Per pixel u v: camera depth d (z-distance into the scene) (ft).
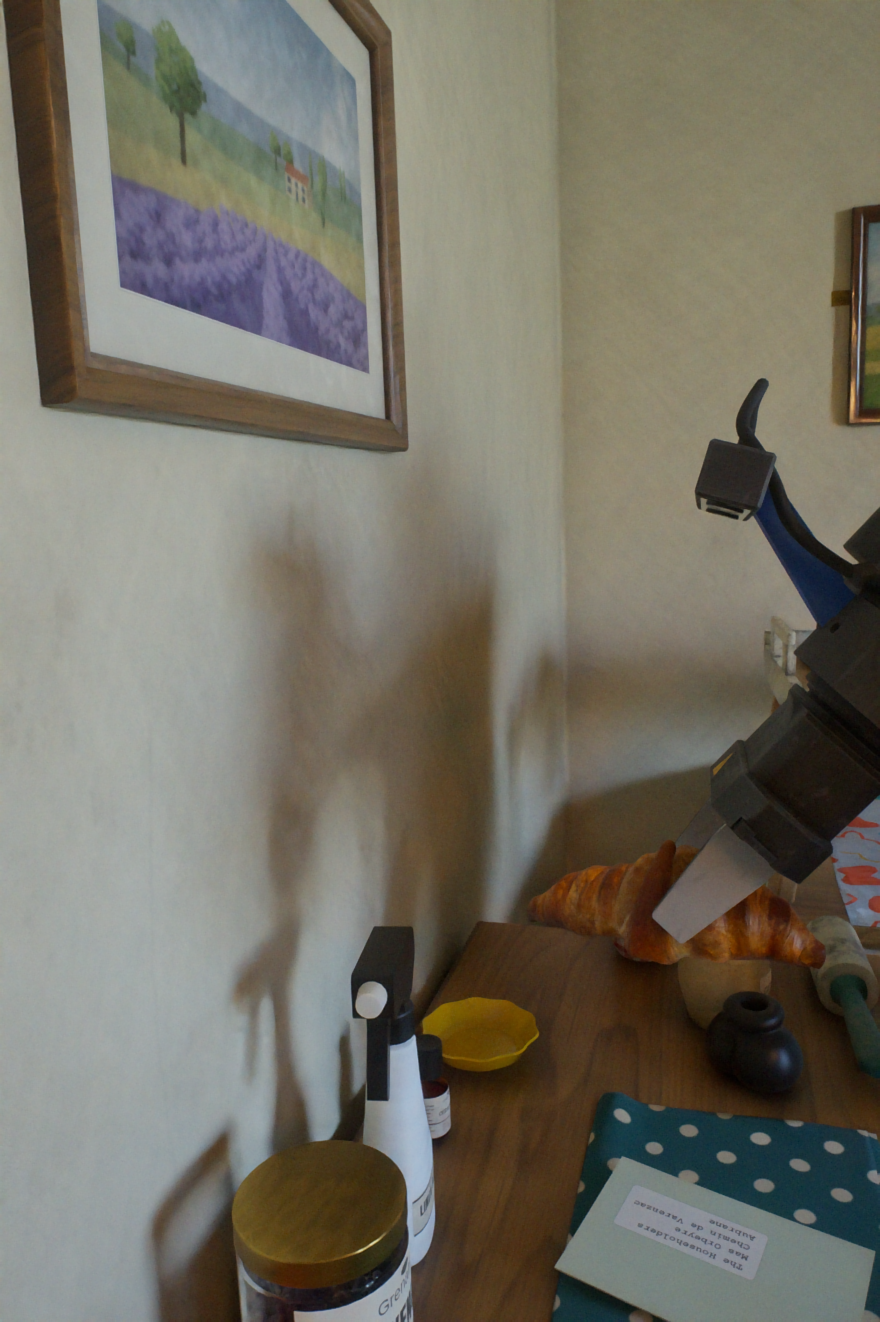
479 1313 1.811
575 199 5.415
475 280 3.699
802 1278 1.840
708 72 5.125
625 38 5.210
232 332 1.830
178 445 1.679
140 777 1.576
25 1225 1.318
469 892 3.688
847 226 5.062
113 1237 1.512
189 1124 1.731
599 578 5.722
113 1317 1.513
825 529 5.333
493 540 4.030
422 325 3.046
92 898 1.457
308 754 2.224
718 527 5.488
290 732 2.130
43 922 1.351
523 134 4.573
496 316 4.051
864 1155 2.191
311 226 2.178
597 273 5.447
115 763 1.510
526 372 4.687
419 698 3.049
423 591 3.081
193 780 1.736
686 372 5.401
